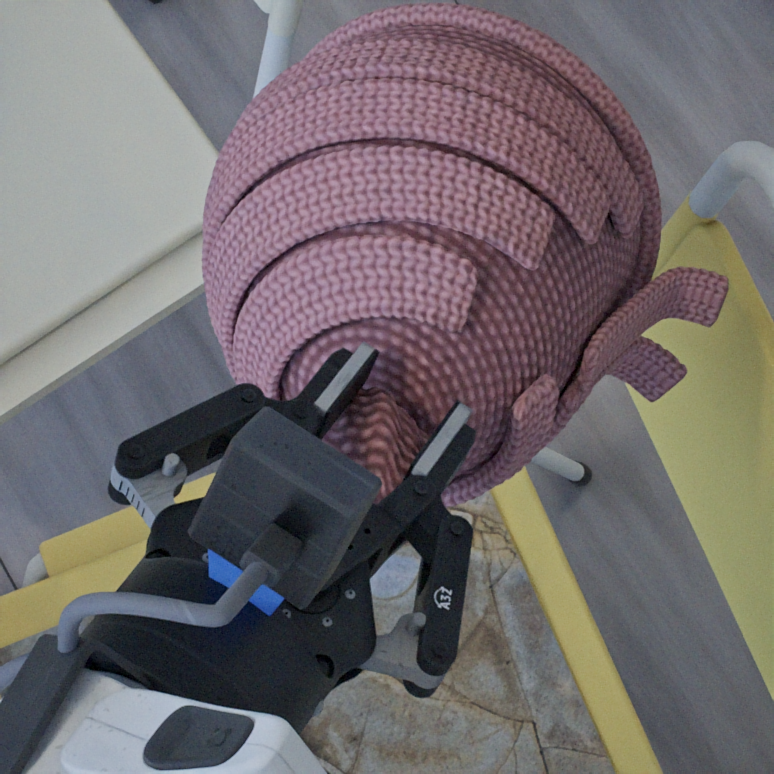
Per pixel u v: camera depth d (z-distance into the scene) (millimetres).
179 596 586
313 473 548
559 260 720
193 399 1659
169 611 518
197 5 1766
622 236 752
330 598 627
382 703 1119
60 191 1215
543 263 715
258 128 747
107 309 1210
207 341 1674
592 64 1746
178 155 1221
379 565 664
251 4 1766
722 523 965
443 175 701
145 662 569
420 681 631
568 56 764
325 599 625
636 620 1602
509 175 715
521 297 710
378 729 1115
